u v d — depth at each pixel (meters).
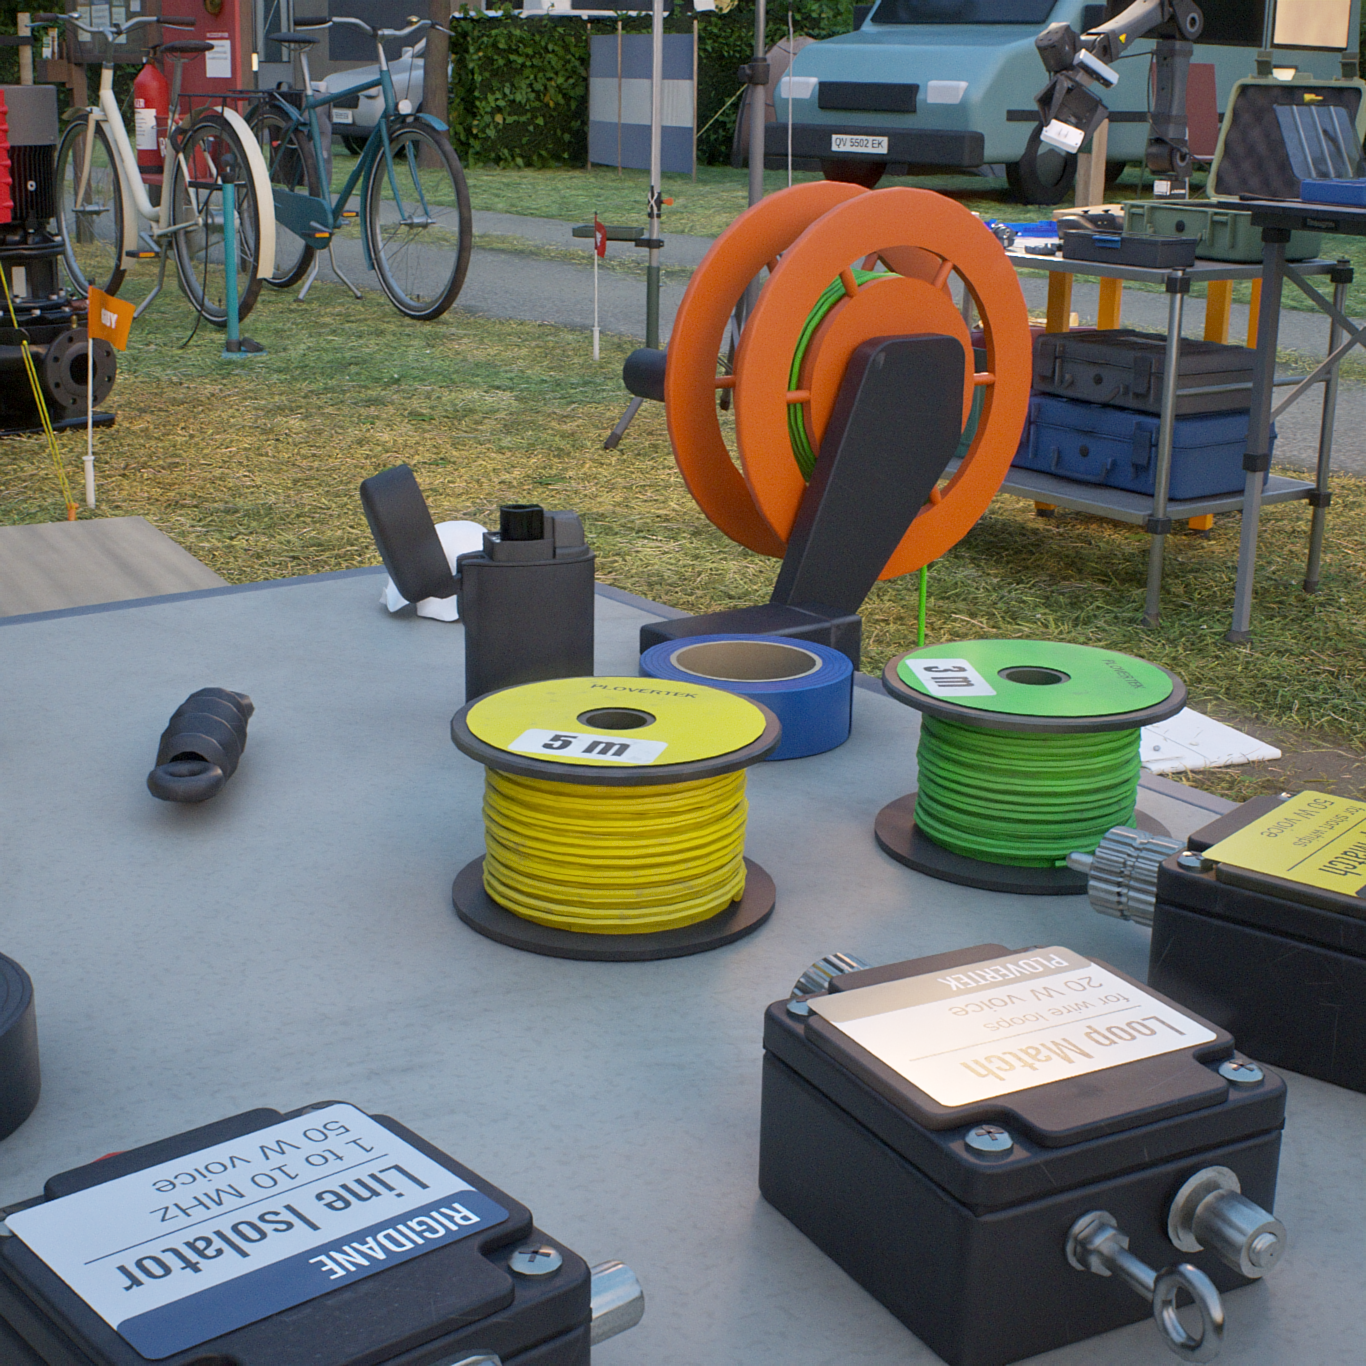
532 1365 0.251
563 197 14.861
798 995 0.360
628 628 0.678
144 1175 0.269
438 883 0.463
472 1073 0.376
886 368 0.664
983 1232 0.284
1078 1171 0.289
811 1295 0.310
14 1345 0.251
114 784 0.521
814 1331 0.301
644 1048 0.387
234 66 8.917
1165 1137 0.296
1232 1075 0.307
